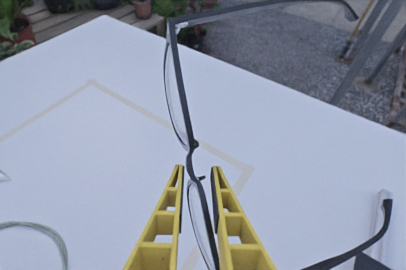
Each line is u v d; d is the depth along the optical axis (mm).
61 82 665
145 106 613
